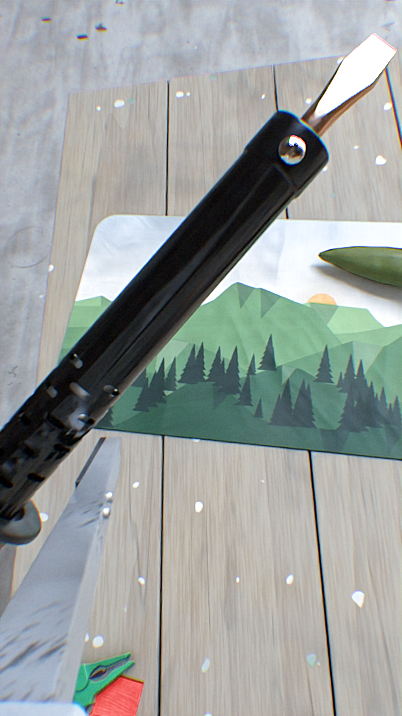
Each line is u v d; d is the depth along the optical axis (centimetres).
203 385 53.8
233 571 46.7
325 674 42.8
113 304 16.1
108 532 49.5
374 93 66.2
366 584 45.0
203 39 194.8
